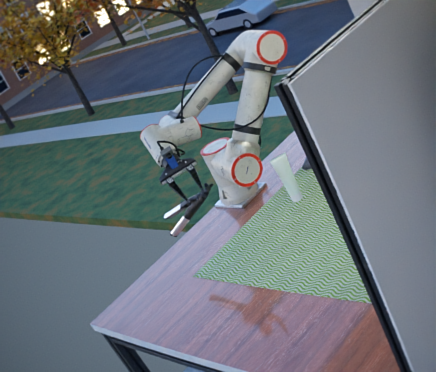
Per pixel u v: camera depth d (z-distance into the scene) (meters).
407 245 1.214
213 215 2.559
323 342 1.672
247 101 2.336
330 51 1.066
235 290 2.057
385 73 1.167
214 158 2.458
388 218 1.172
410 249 1.221
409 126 1.216
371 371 1.504
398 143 1.192
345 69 1.091
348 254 1.955
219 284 2.126
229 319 1.938
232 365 1.749
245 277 2.093
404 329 1.216
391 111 1.178
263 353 1.738
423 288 1.256
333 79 1.070
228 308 1.989
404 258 1.208
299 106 1.021
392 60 1.182
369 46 1.136
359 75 1.116
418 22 1.245
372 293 1.185
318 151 1.055
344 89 1.089
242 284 2.066
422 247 1.249
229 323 1.921
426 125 1.257
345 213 1.102
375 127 1.145
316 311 1.795
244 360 1.746
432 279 1.278
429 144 1.264
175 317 2.069
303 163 2.552
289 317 1.824
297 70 1.051
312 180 2.450
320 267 1.962
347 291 1.807
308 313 1.803
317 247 2.060
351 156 1.100
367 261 1.139
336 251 1.996
